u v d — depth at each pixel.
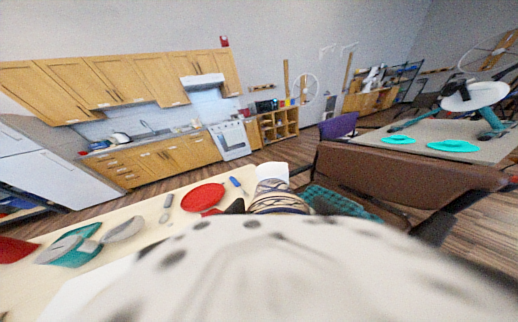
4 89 1.205
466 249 0.702
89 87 1.413
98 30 1.404
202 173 2.163
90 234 0.490
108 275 0.335
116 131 1.922
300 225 0.054
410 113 3.158
